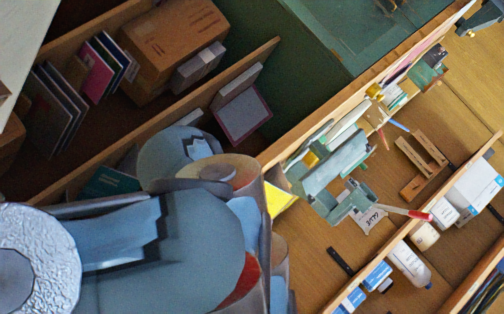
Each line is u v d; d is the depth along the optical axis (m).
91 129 3.716
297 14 3.687
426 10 4.049
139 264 0.122
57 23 3.541
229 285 0.128
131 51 3.567
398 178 4.367
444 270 4.205
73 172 3.056
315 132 3.500
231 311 0.139
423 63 4.367
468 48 5.075
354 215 4.133
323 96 3.781
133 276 0.121
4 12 1.155
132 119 3.826
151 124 3.288
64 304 0.117
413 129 4.575
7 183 3.440
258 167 0.178
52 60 3.288
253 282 0.144
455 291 4.121
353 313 3.873
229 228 0.128
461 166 4.461
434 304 4.082
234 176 0.176
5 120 1.451
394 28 3.897
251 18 3.827
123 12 3.441
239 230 0.131
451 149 4.620
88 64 3.410
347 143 3.604
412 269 3.939
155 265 0.122
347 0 3.867
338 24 3.769
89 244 0.123
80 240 0.123
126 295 0.121
